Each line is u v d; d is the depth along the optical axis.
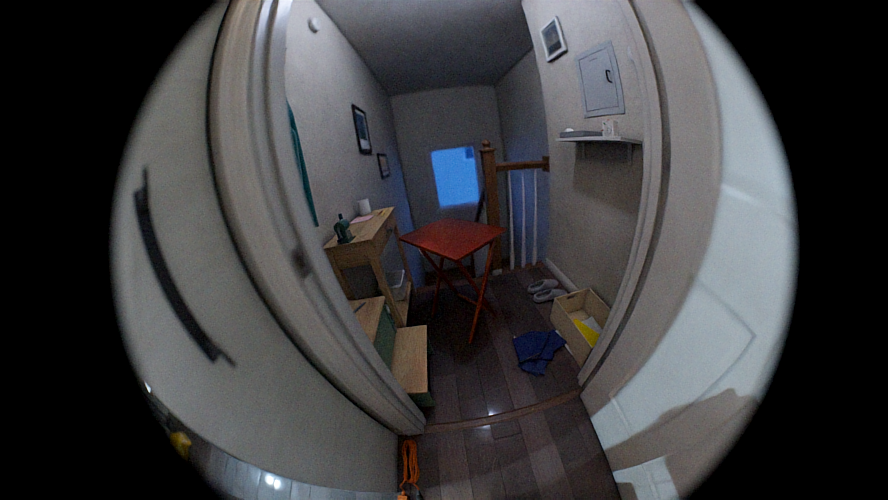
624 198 0.757
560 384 0.794
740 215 0.096
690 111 0.143
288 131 0.256
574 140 0.839
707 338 0.164
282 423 0.201
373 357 0.467
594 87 0.677
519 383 0.860
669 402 0.214
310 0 0.349
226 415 0.096
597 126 0.788
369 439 0.456
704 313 0.186
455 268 4.597
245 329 0.218
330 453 0.269
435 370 1.011
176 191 0.092
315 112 0.786
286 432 0.196
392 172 2.699
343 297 0.418
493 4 0.812
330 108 0.948
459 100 3.119
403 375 0.766
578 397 0.697
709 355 0.144
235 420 0.107
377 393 0.450
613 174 0.792
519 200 3.421
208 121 0.129
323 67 0.774
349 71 1.177
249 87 0.135
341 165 1.132
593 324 1.050
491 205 1.503
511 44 1.515
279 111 0.211
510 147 3.247
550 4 0.544
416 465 0.518
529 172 2.784
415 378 0.749
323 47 0.705
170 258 0.086
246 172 0.188
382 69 1.838
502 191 3.966
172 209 0.088
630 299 0.472
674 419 0.169
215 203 0.183
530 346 0.996
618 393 0.442
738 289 0.102
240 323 0.211
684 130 0.180
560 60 0.807
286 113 0.241
